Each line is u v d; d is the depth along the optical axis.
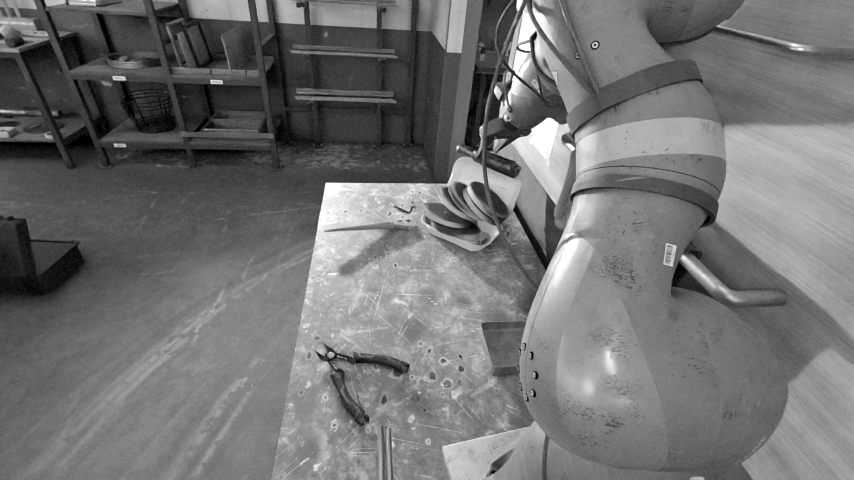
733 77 0.548
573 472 0.462
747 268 0.529
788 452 0.478
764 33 0.504
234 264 2.317
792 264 0.472
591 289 0.356
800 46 0.397
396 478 0.654
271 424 1.571
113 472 1.396
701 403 0.319
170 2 3.045
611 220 0.368
